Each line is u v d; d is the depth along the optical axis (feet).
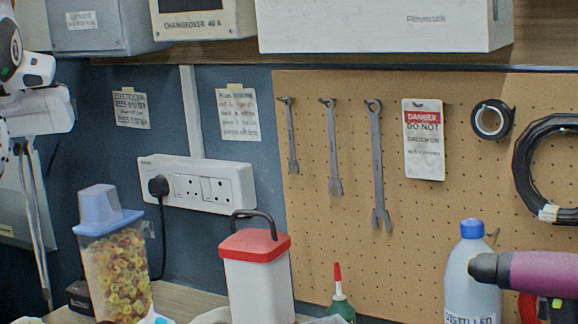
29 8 4.887
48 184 5.307
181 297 4.542
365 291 3.817
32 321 3.866
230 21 3.430
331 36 3.142
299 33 3.232
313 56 3.594
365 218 3.690
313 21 3.173
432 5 2.837
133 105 4.522
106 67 4.581
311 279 4.008
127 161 4.708
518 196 3.183
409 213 3.532
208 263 4.528
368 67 3.502
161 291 4.654
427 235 3.507
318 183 3.799
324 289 3.973
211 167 4.082
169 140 4.427
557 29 2.878
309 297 4.053
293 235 3.995
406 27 2.928
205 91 4.148
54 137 5.105
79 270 5.380
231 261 3.517
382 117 3.473
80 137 4.928
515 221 3.223
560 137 3.001
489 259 2.916
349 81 3.523
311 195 3.847
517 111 3.080
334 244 3.849
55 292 5.670
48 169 5.255
